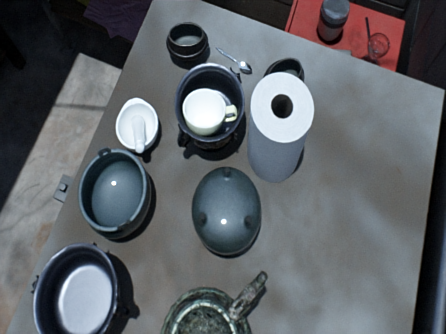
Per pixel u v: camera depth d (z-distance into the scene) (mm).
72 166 2434
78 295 952
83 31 2752
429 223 1109
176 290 997
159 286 1002
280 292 989
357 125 1127
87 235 1048
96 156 1010
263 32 1236
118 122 1095
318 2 1925
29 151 2475
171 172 1097
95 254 917
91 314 938
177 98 1033
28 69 2666
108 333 971
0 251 2283
